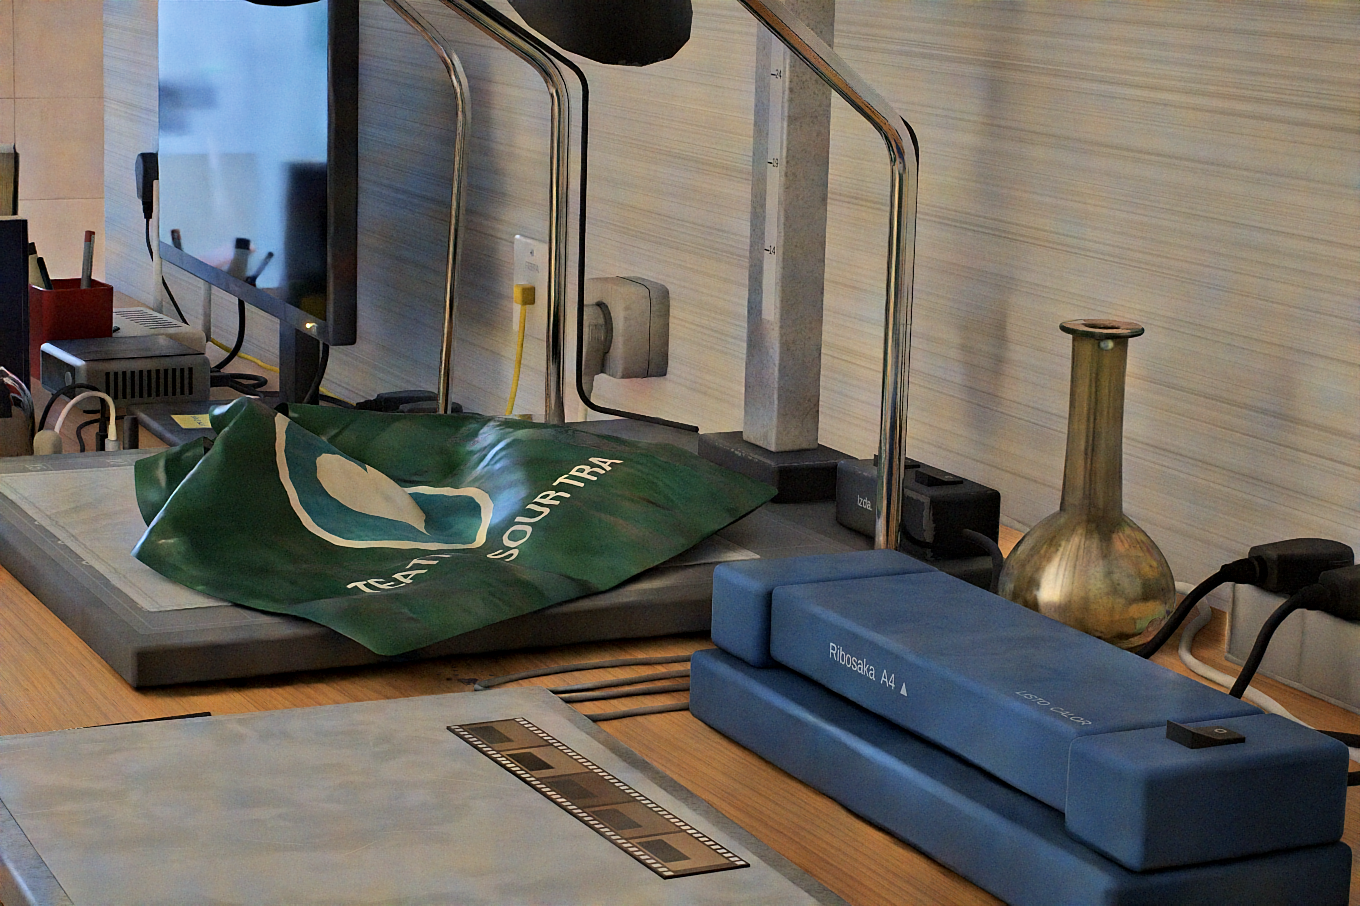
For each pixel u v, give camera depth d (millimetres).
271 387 2846
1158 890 1027
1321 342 1488
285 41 2391
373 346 2730
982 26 1755
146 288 3396
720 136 2071
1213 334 1569
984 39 1754
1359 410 1465
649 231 2184
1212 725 1071
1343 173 1464
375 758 1173
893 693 1173
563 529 1491
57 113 4308
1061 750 1066
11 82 4269
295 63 2369
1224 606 1575
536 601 1405
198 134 2651
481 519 1539
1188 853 1030
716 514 1530
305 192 2363
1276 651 1411
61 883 1020
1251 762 1036
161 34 2751
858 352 1914
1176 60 1584
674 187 2142
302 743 1190
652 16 1333
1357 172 1455
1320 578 1368
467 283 2512
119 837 1070
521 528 1504
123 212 3464
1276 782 1042
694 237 2118
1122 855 1026
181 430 2542
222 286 2607
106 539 1516
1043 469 1725
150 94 3334
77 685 1346
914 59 1828
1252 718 1082
